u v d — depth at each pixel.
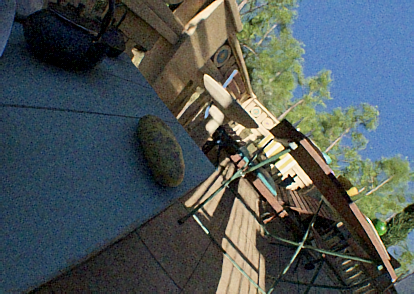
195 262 0.509
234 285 0.514
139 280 0.315
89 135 0.094
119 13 0.276
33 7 0.072
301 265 1.095
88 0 0.194
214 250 0.634
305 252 1.186
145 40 0.408
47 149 0.058
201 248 0.593
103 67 0.186
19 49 0.063
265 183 1.268
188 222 0.675
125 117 0.149
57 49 0.083
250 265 0.695
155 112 0.219
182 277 0.416
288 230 1.537
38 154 0.052
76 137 0.082
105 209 0.068
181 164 0.120
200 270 0.489
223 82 1.031
